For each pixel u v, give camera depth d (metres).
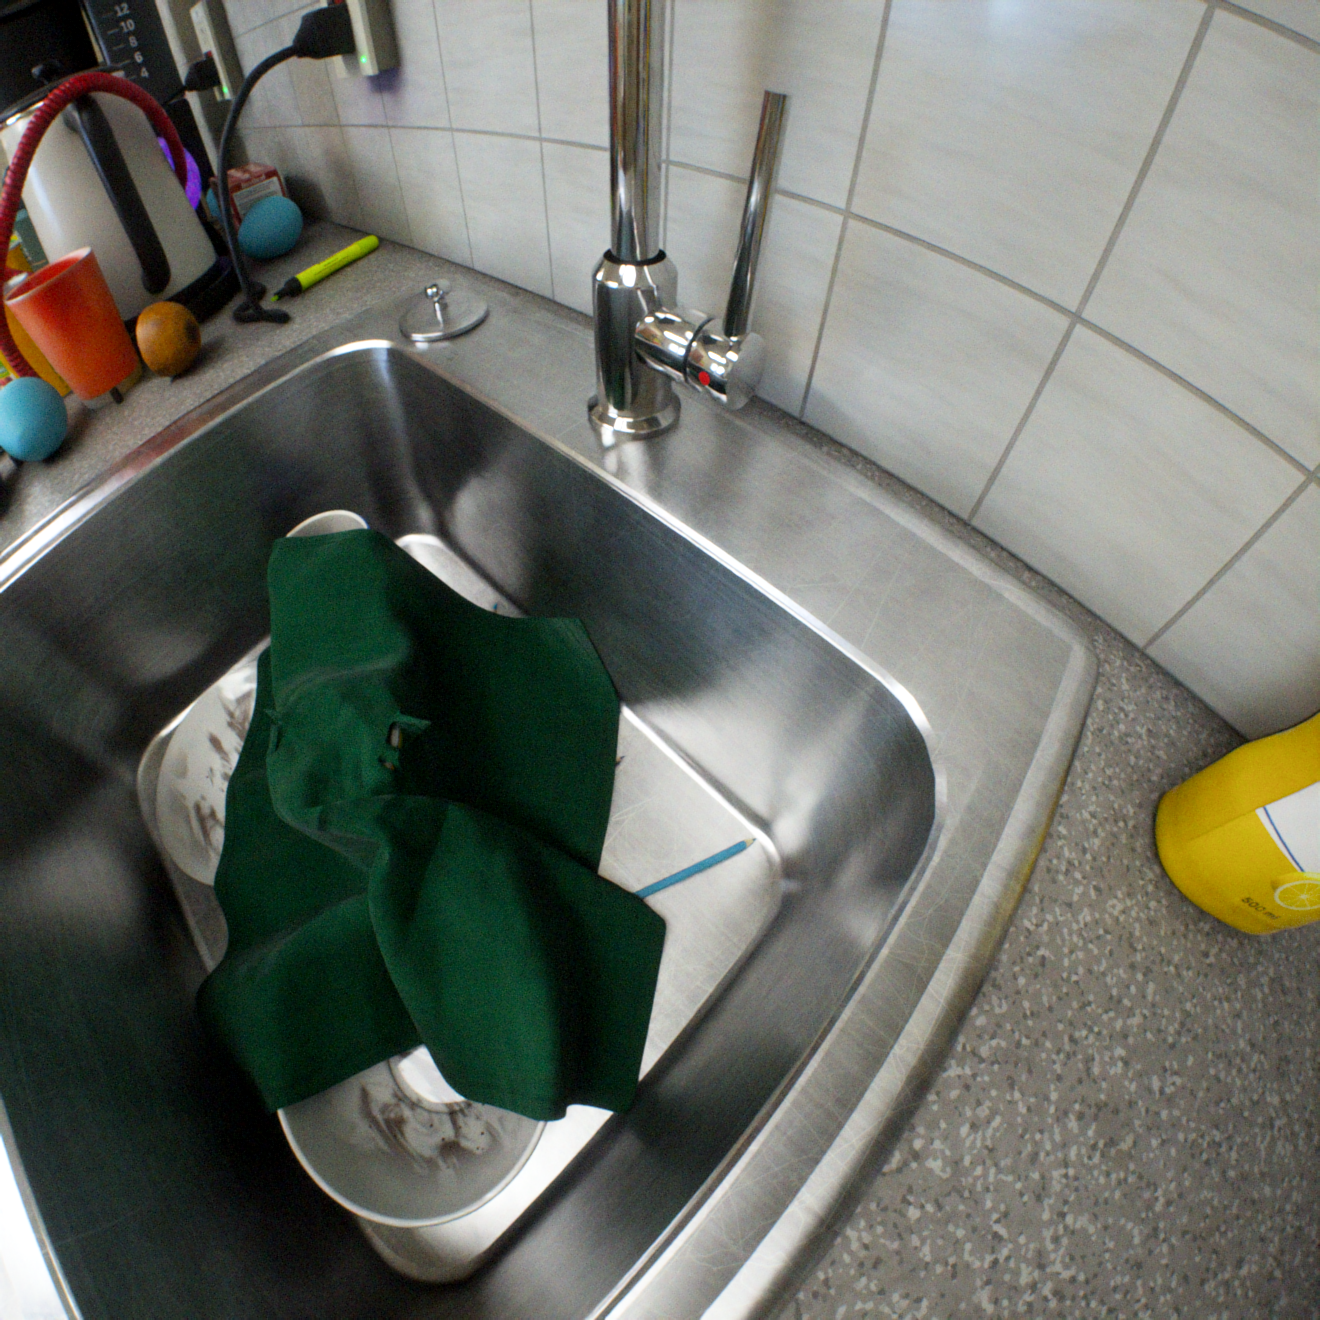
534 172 0.307
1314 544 0.133
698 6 0.179
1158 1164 0.111
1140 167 0.119
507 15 0.236
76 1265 0.096
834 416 0.277
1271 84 0.076
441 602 0.386
